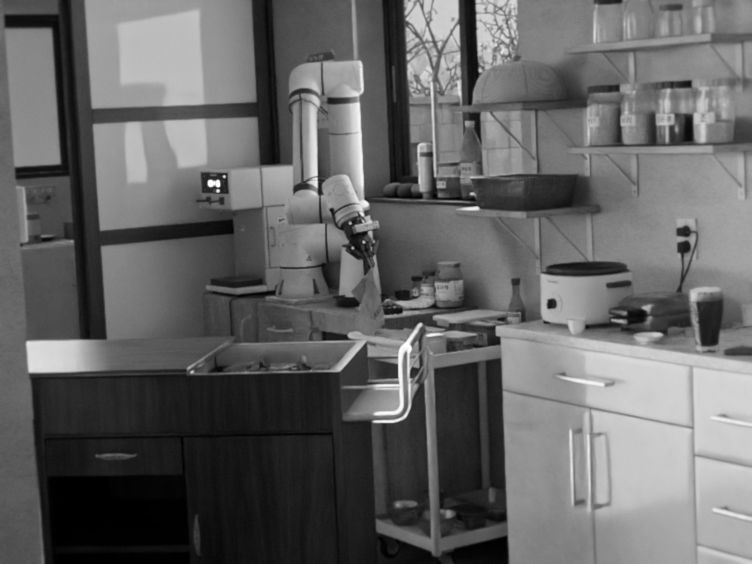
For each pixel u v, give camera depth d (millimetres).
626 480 4109
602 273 4374
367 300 5136
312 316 5484
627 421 4083
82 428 4056
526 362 4417
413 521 5120
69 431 4061
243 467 4011
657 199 4595
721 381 3782
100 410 4044
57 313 7190
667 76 4511
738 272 4352
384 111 5991
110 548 4105
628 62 4642
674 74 4487
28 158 7566
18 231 3374
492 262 5298
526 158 5090
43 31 7568
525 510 4488
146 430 4034
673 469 3954
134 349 4369
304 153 5436
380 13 5952
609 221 4782
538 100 4689
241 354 4507
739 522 3778
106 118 6015
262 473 4006
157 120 6137
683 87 4285
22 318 3392
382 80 5976
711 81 4164
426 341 4430
